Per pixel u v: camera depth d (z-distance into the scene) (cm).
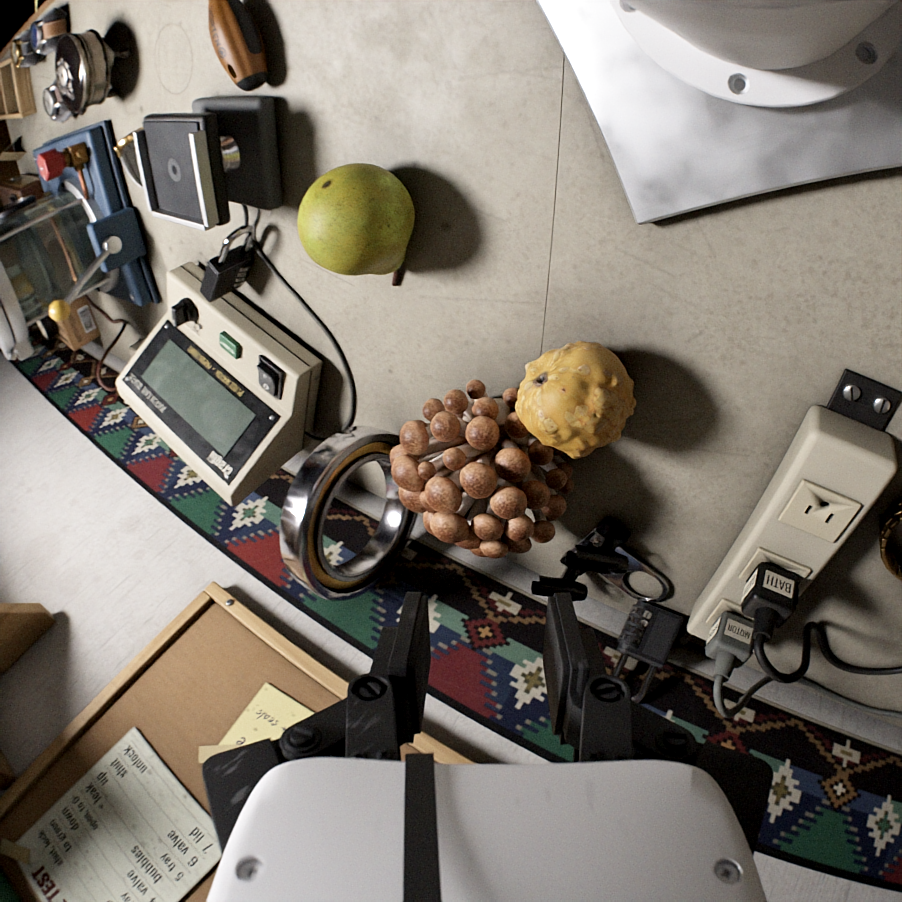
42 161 36.0
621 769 8.7
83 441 61.6
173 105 33.4
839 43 8.5
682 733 10.5
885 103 12.0
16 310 40.5
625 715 10.9
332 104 26.8
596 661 13.6
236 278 40.2
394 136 26.3
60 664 37.3
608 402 23.3
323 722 11.5
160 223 45.1
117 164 42.1
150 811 28.0
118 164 43.0
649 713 11.5
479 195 26.2
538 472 33.6
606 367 23.4
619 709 11.1
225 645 39.4
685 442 28.7
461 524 29.4
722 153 17.3
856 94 12.5
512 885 6.2
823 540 23.2
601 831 7.2
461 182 26.2
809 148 15.1
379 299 35.4
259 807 7.8
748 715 34.6
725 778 9.4
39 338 88.5
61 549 47.4
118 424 64.2
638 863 6.4
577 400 23.3
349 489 54.6
